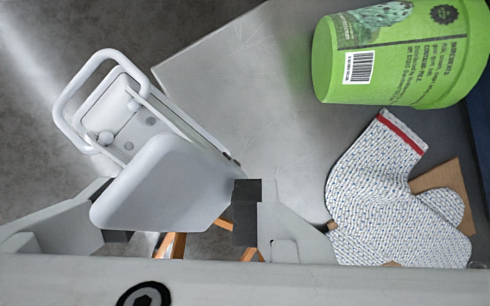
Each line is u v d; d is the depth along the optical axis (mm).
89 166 1159
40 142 1107
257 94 272
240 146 287
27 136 1094
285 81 271
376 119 290
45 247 73
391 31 190
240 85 268
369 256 340
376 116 291
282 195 310
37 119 1078
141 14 1004
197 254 1353
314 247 58
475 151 312
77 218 79
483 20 179
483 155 306
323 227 330
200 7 1017
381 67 196
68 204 79
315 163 302
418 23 187
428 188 324
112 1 981
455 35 183
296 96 277
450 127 306
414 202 317
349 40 195
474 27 179
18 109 1059
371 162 303
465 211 340
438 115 300
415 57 190
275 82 270
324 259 55
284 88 273
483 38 180
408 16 190
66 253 79
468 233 352
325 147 297
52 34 993
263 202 77
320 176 308
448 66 190
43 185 1163
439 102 213
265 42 258
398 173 306
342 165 300
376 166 304
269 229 73
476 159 317
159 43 1041
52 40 999
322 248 58
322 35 221
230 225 1086
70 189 1181
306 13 253
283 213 71
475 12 180
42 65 1021
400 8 195
